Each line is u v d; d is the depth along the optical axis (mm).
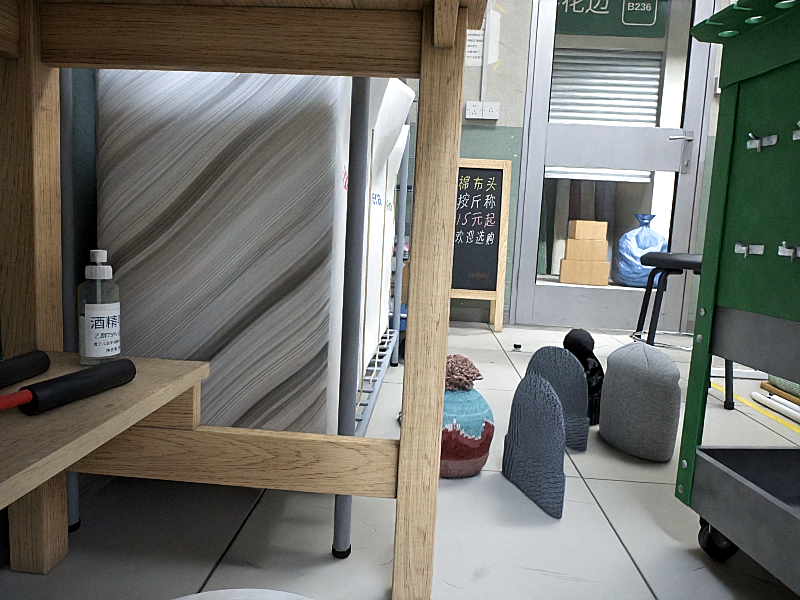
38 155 662
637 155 2875
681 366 2182
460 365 1076
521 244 2964
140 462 705
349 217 739
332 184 770
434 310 645
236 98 791
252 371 804
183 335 805
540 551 839
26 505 707
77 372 515
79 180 855
